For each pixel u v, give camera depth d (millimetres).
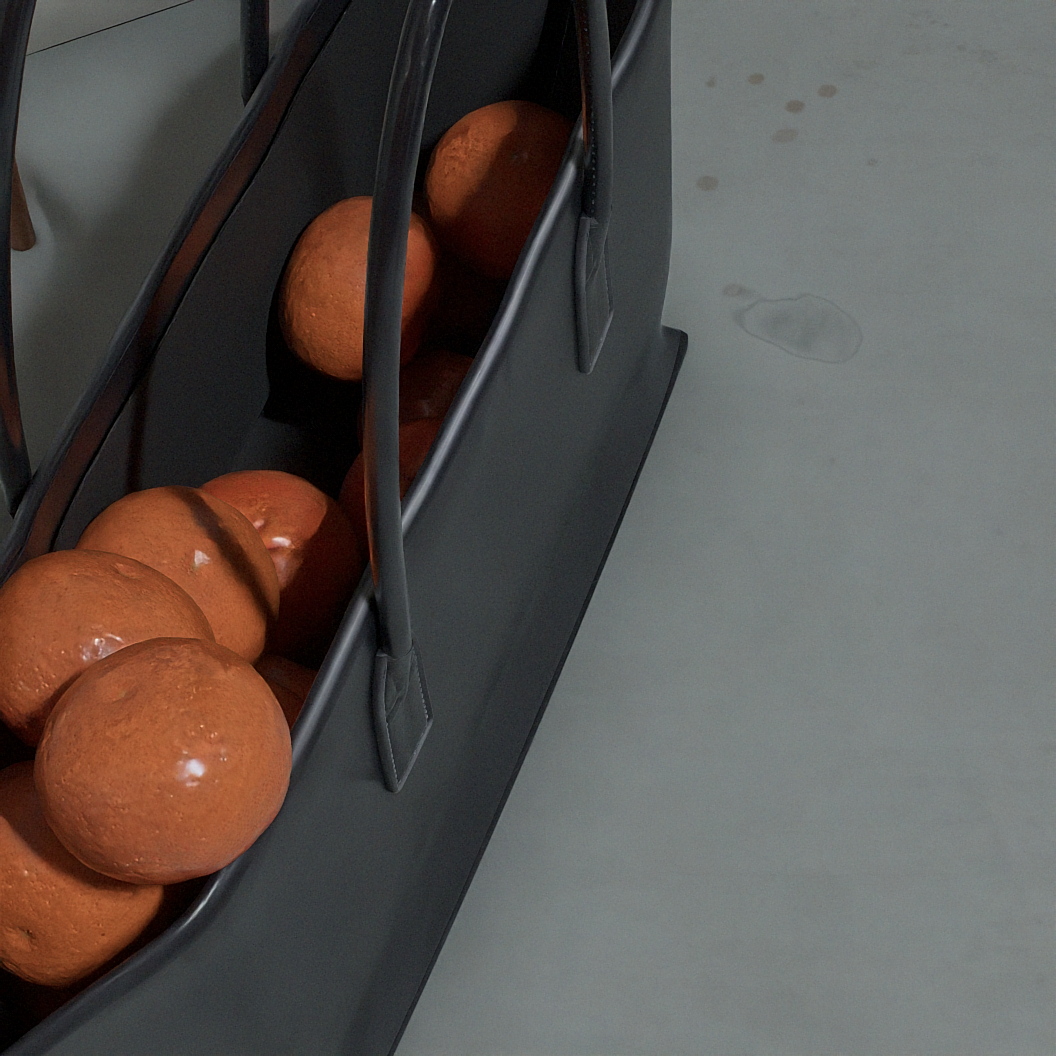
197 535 700
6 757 710
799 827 833
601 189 718
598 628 869
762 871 825
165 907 637
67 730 590
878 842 831
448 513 681
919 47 1006
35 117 977
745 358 928
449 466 668
